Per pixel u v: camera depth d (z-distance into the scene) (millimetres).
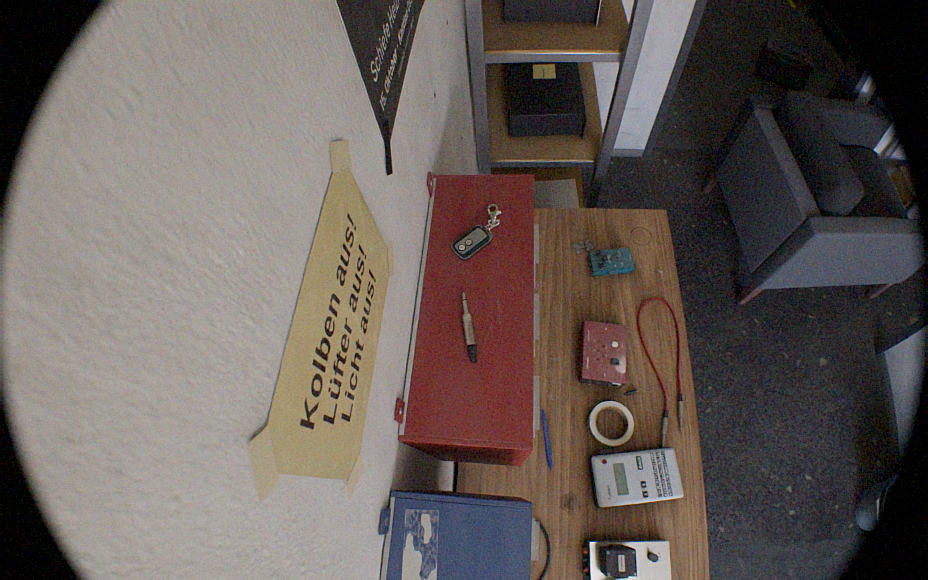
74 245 102
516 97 1312
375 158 357
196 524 151
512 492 929
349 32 280
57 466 94
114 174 113
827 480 1591
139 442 126
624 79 974
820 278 1664
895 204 1612
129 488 120
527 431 440
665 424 943
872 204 1614
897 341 1624
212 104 155
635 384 1002
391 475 436
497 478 945
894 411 1600
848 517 1505
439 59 633
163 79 128
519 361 473
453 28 761
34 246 89
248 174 183
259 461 194
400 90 418
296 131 223
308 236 243
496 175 591
